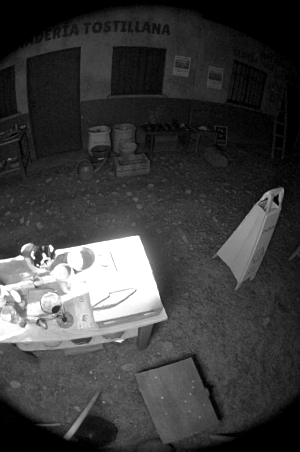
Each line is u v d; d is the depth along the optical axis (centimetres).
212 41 234.4
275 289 176.8
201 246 210.2
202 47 244.4
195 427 72.5
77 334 69.9
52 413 86.5
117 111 310.8
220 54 258.4
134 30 200.7
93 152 284.2
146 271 82.7
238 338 143.5
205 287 178.2
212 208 254.1
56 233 208.2
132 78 277.4
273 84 319.0
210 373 123.4
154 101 314.9
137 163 277.6
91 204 242.6
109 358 129.3
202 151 371.5
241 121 386.5
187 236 218.5
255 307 163.7
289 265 198.1
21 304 73.0
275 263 199.6
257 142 441.3
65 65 222.2
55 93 253.7
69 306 77.8
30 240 198.4
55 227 213.9
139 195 260.5
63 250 97.1
